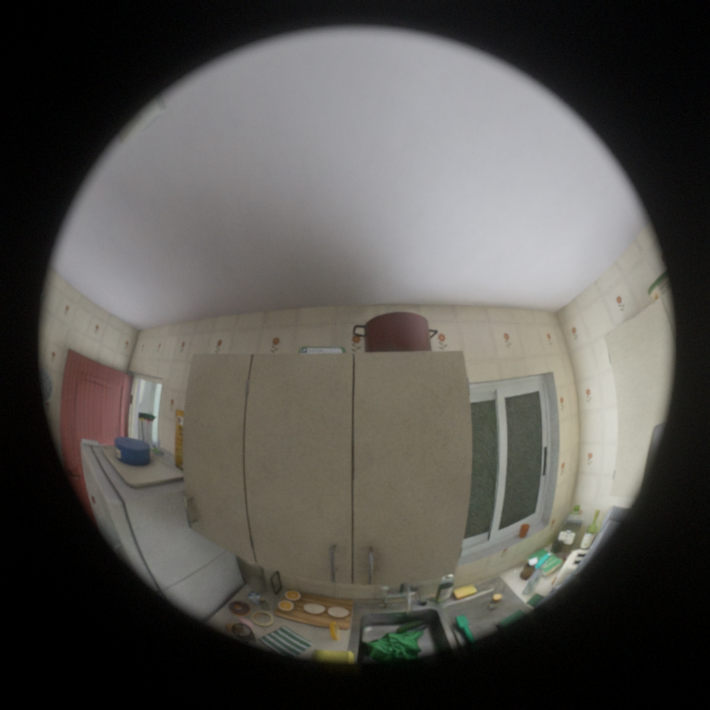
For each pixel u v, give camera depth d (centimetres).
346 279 72.6
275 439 40.8
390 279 72.1
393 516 32.0
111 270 36.0
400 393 43.1
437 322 84.6
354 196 39.3
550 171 16.8
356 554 27.9
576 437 51.2
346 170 32.2
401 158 28.5
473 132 17.8
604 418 34.7
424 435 39.0
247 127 17.3
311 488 36.0
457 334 81.6
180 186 24.2
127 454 27.1
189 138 13.2
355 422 41.5
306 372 46.7
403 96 13.7
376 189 37.2
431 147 24.5
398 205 41.4
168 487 30.8
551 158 13.2
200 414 43.8
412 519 31.2
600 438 33.6
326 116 18.8
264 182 32.5
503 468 62.5
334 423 41.7
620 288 25.6
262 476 37.2
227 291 74.8
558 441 54.9
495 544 43.5
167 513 23.0
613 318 33.5
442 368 44.3
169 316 90.4
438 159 27.0
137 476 23.9
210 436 41.2
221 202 34.5
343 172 32.7
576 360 63.3
